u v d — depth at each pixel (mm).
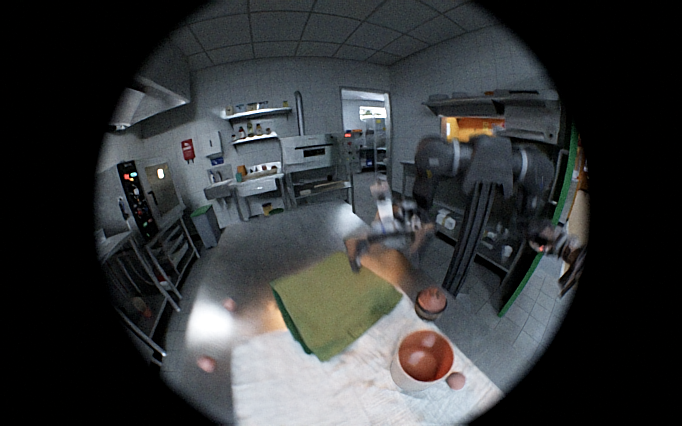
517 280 1074
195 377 150
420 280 368
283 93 2090
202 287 364
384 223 306
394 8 929
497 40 815
